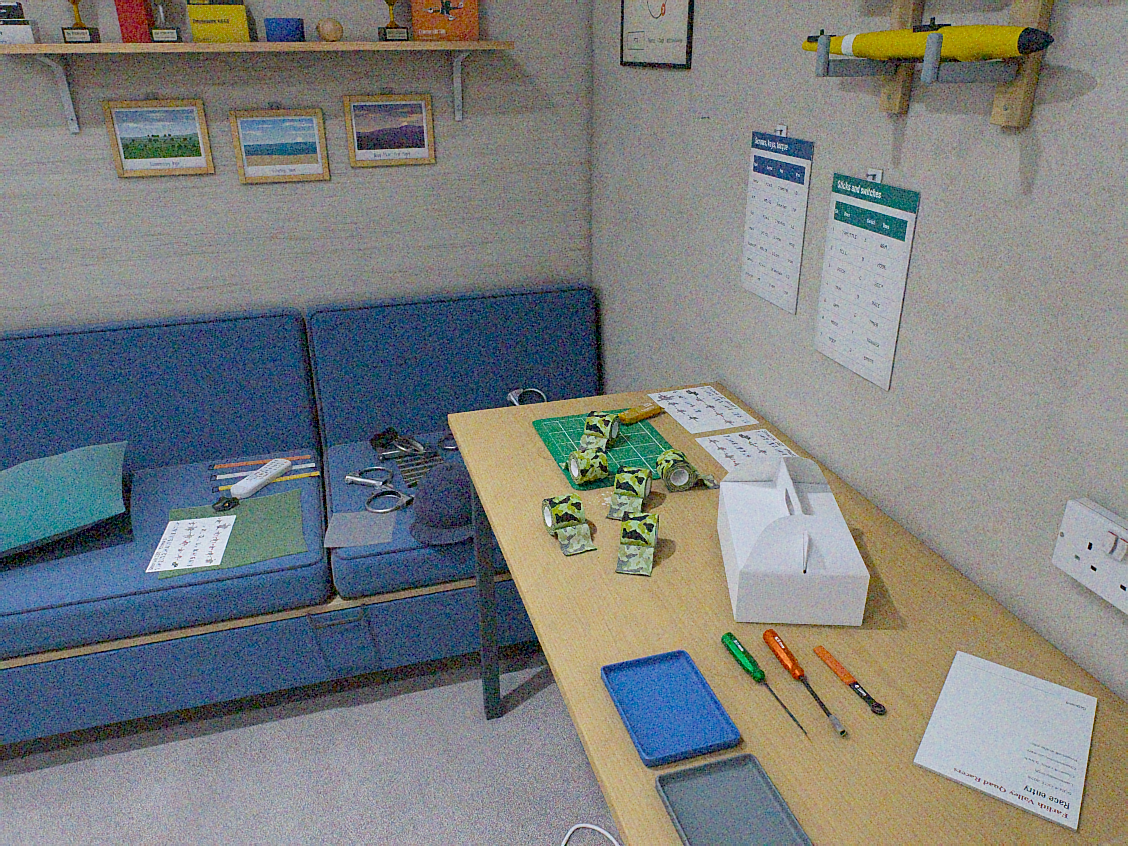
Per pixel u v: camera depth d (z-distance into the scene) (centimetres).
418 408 246.8
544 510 128.9
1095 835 79.2
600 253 252.9
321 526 196.3
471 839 167.7
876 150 125.1
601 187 244.7
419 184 238.8
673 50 186.1
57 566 180.4
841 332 138.7
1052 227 96.9
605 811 173.6
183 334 224.0
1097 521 92.7
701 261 186.9
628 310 235.7
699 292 189.8
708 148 176.9
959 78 94.6
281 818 172.6
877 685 97.9
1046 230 97.8
